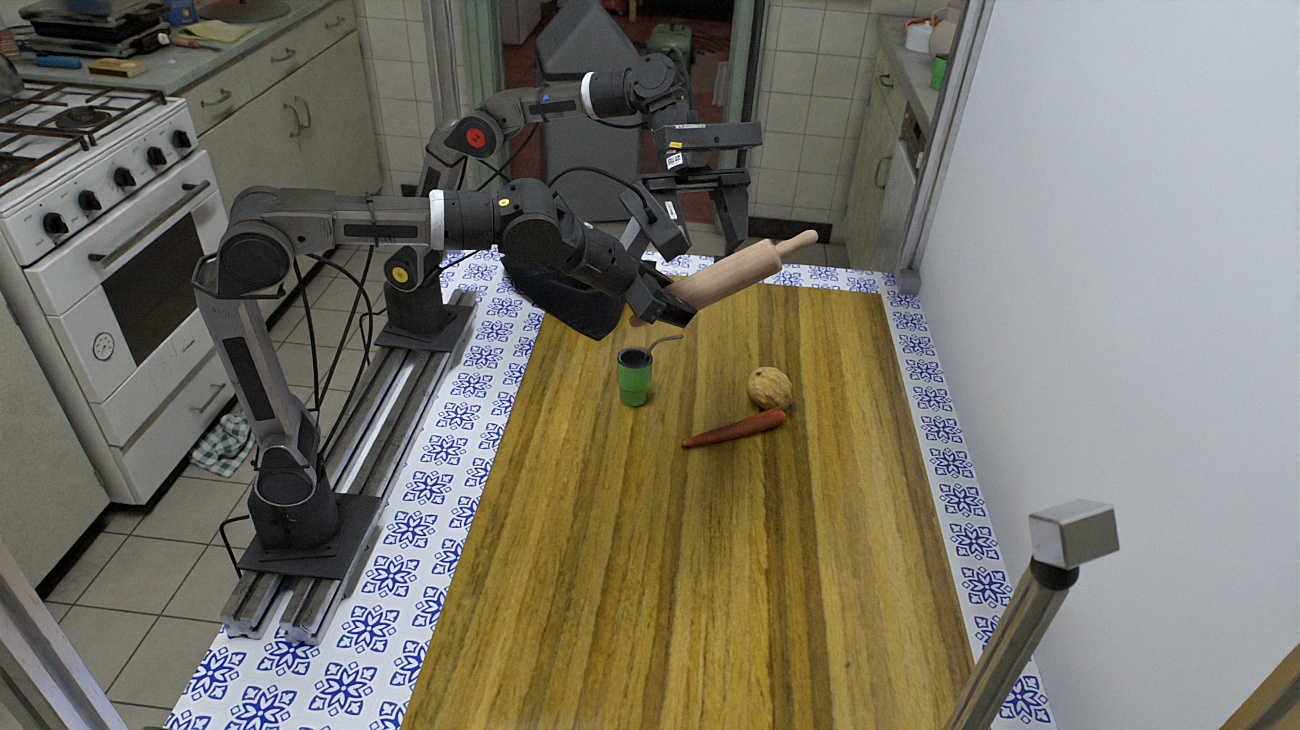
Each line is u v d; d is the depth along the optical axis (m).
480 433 1.207
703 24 5.831
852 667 0.924
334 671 0.889
